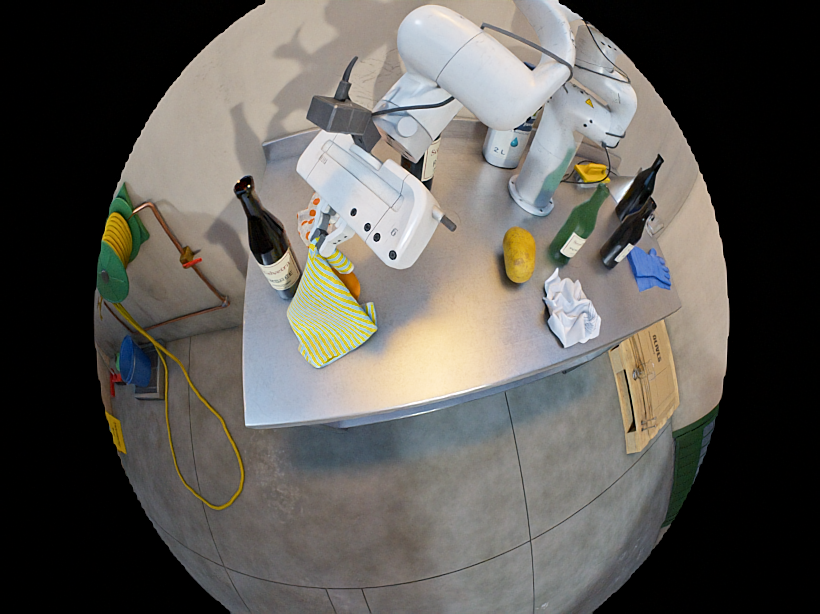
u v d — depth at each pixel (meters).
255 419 0.369
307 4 0.226
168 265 0.727
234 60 0.277
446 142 0.641
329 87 0.463
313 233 0.292
